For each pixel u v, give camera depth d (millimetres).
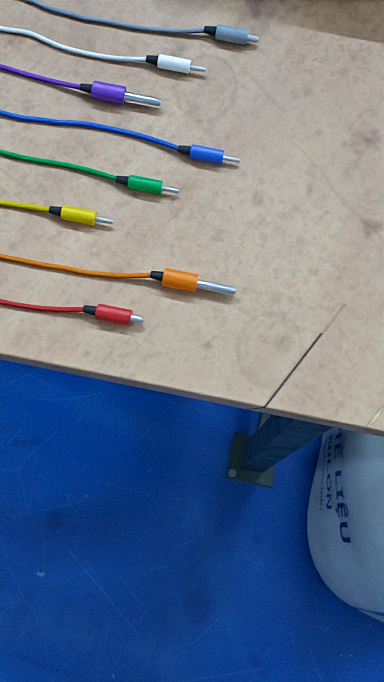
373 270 628
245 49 670
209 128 652
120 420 1396
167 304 616
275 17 678
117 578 1334
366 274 627
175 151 646
